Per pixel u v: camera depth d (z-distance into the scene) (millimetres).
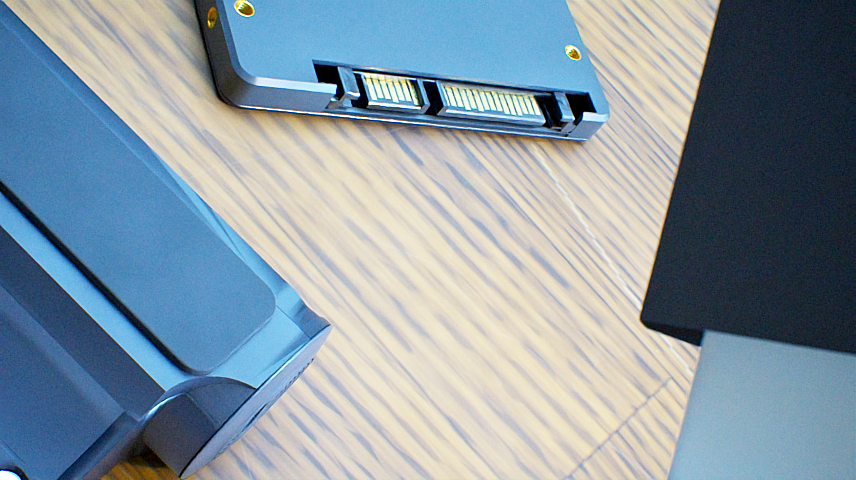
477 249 227
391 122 232
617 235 245
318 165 221
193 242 167
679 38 286
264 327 168
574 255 237
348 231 216
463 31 243
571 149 252
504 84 241
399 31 235
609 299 236
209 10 221
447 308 218
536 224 237
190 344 161
